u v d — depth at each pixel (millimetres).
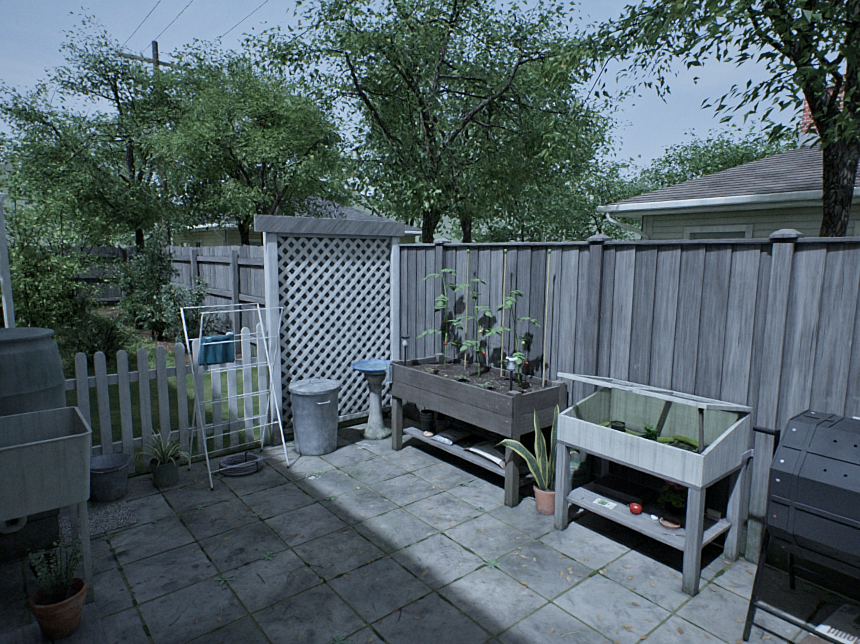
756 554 3018
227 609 2610
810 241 2714
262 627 2487
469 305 4704
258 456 4309
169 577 2863
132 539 3236
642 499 3211
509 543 3206
